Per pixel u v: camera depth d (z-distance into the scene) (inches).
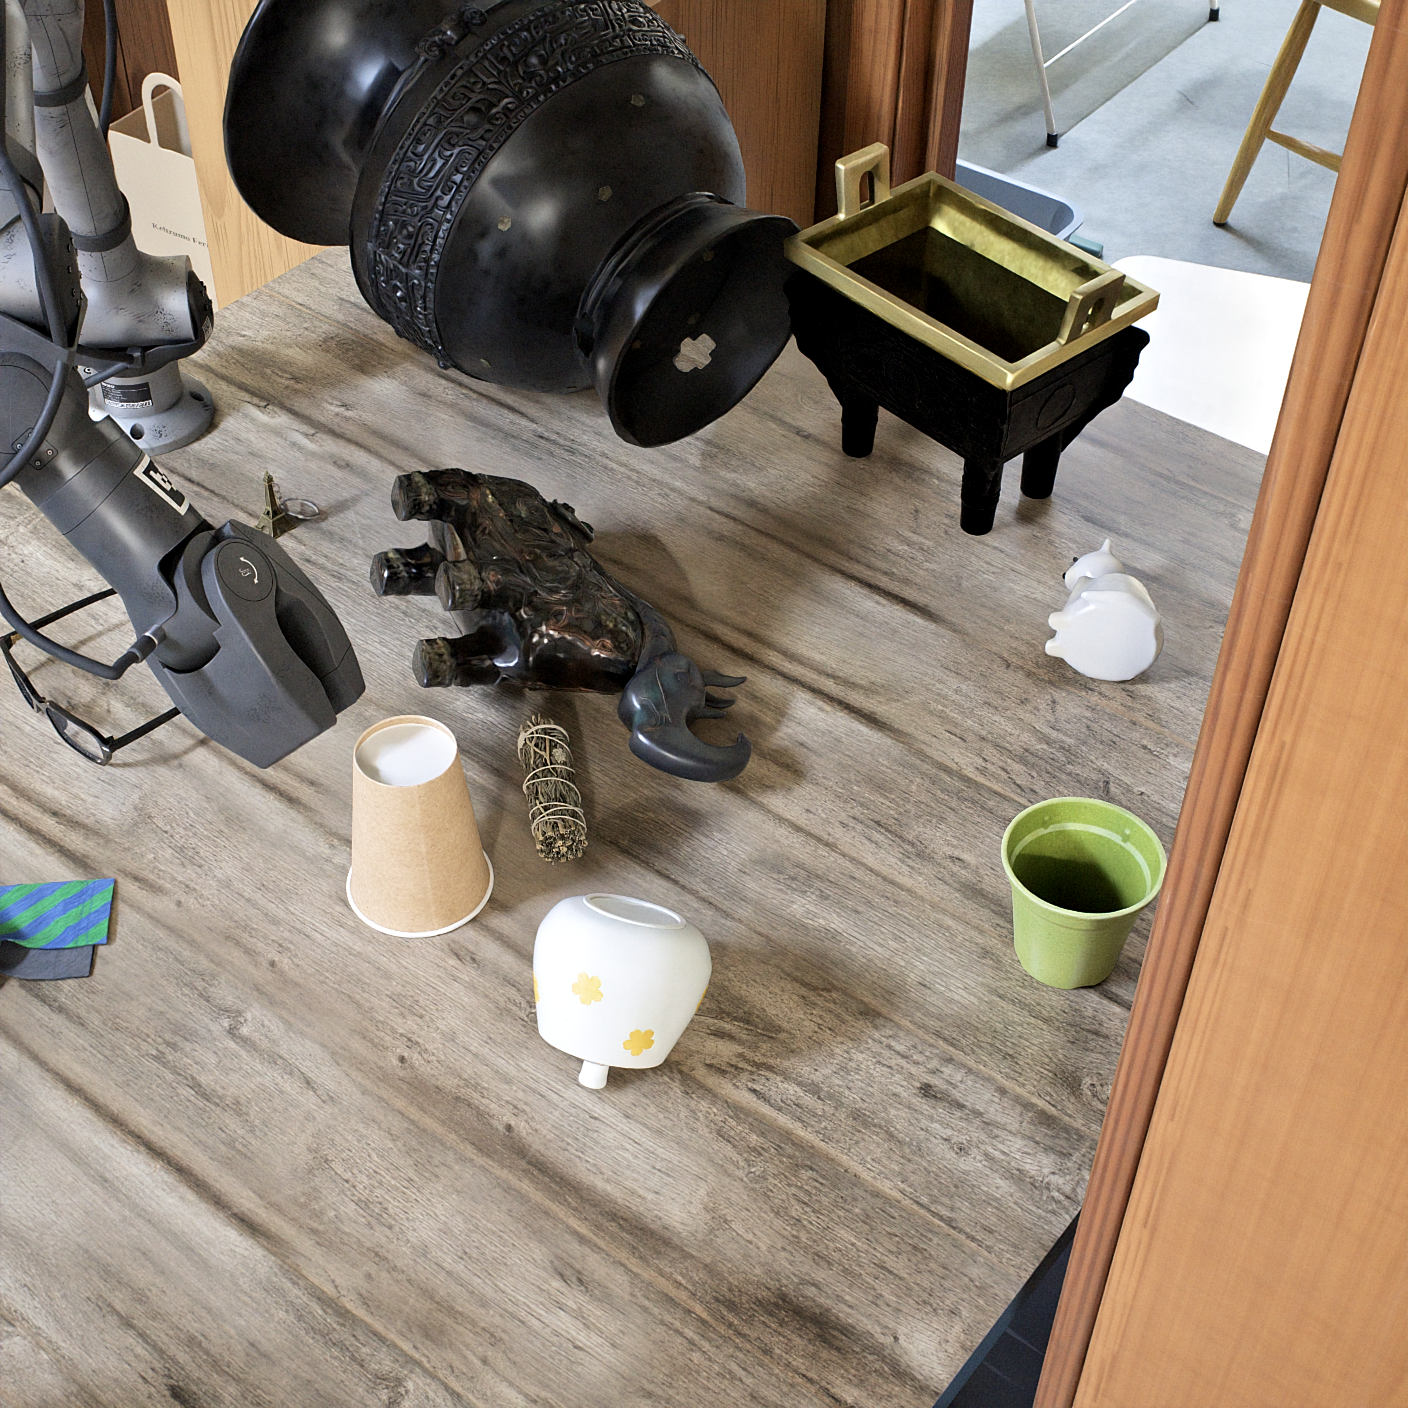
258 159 63.88
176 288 60.84
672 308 61.17
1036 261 60.13
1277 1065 19.78
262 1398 41.18
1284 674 17.11
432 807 47.66
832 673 56.73
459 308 59.75
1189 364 78.69
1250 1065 20.01
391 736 48.73
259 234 100.11
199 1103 46.23
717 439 64.35
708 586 59.29
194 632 46.70
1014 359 61.85
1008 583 59.60
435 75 58.09
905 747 54.71
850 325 59.86
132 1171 44.92
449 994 48.54
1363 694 16.73
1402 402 15.05
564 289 58.82
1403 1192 19.69
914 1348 42.20
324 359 67.13
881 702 55.93
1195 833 19.08
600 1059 45.01
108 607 58.22
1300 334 15.62
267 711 47.07
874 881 51.30
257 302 69.46
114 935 49.66
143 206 117.88
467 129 57.60
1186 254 129.84
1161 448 64.39
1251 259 129.54
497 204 57.72
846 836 52.37
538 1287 43.06
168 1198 44.45
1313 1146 20.11
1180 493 62.76
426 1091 46.56
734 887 51.08
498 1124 45.95
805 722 55.33
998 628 58.18
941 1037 47.87
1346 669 16.69
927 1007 48.50
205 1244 43.66
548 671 53.80
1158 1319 23.30
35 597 58.47
